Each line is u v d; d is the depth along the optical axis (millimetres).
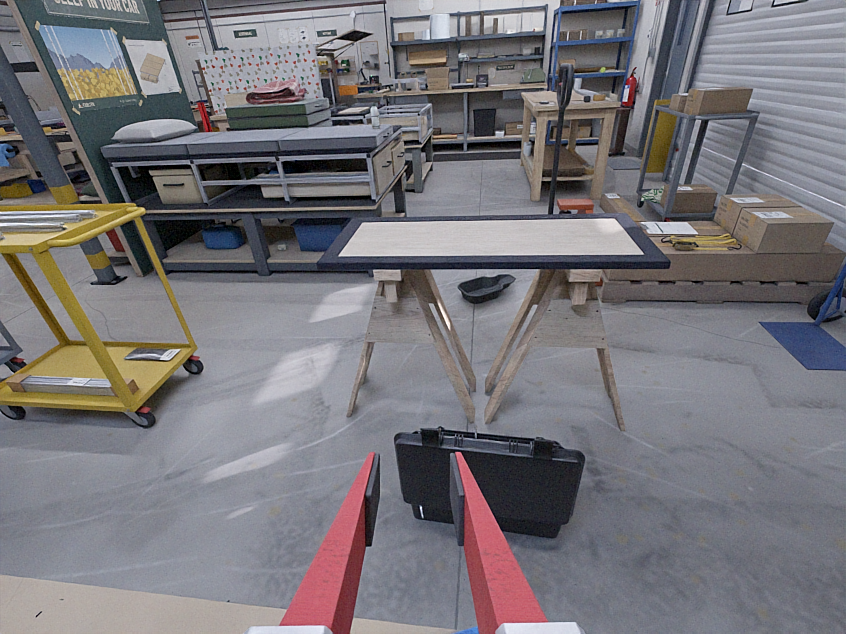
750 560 1219
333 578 91
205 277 3152
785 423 1644
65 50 2573
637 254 1236
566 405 1796
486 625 90
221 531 1390
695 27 4069
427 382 1976
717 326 2232
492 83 6906
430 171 5763
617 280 2440
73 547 1371
